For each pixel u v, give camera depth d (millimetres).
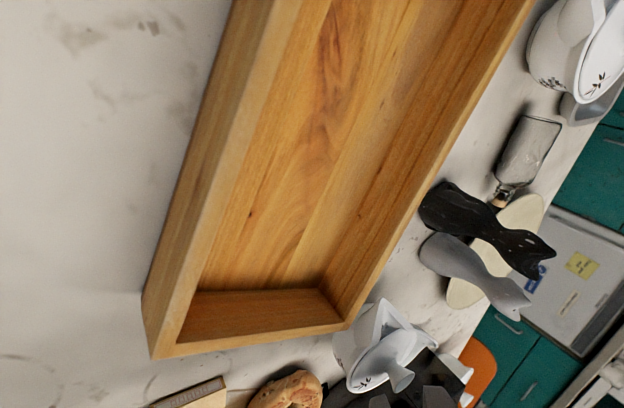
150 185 174
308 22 165
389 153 240
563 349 1421
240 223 204
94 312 193
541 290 1470
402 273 374
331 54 180
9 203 145
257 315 217
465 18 208
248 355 295
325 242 257
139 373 236
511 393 1612
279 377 343
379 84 208
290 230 230
